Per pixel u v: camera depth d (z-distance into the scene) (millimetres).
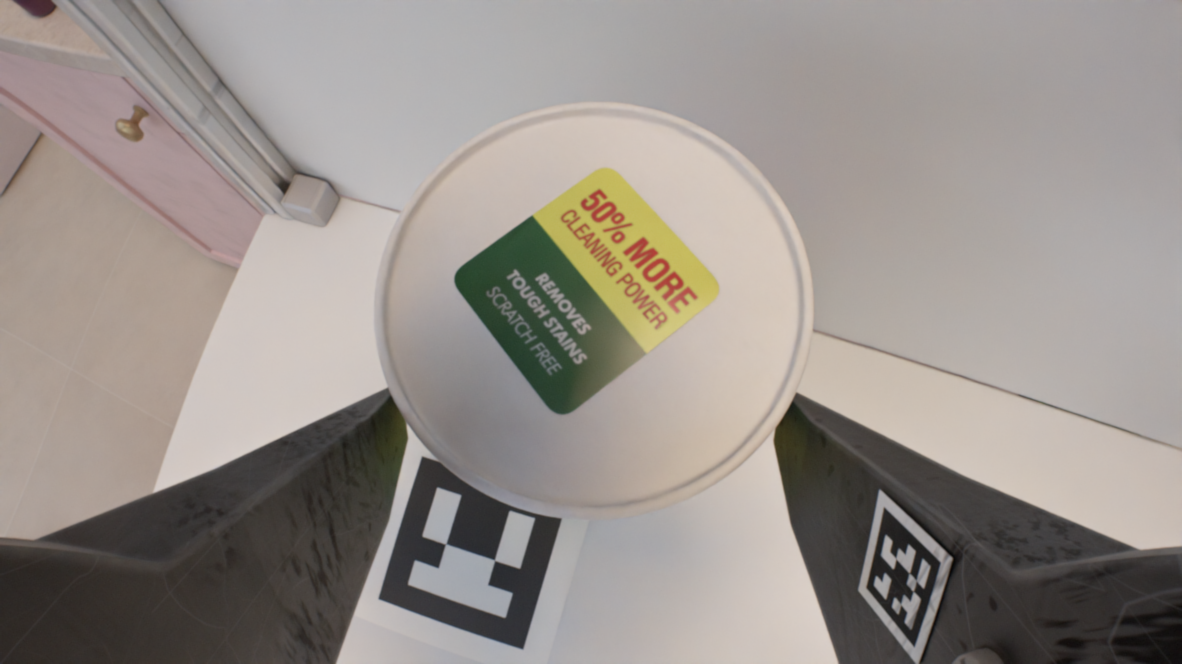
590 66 157
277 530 64
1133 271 147
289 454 72
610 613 244
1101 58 94
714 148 102
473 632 242
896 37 114
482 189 102
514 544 253
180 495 59
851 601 74
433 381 93
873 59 122
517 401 92
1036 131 120
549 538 253
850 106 139
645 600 245
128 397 1221
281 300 287
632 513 85
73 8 152
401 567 251
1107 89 100
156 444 1189
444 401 92
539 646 241
